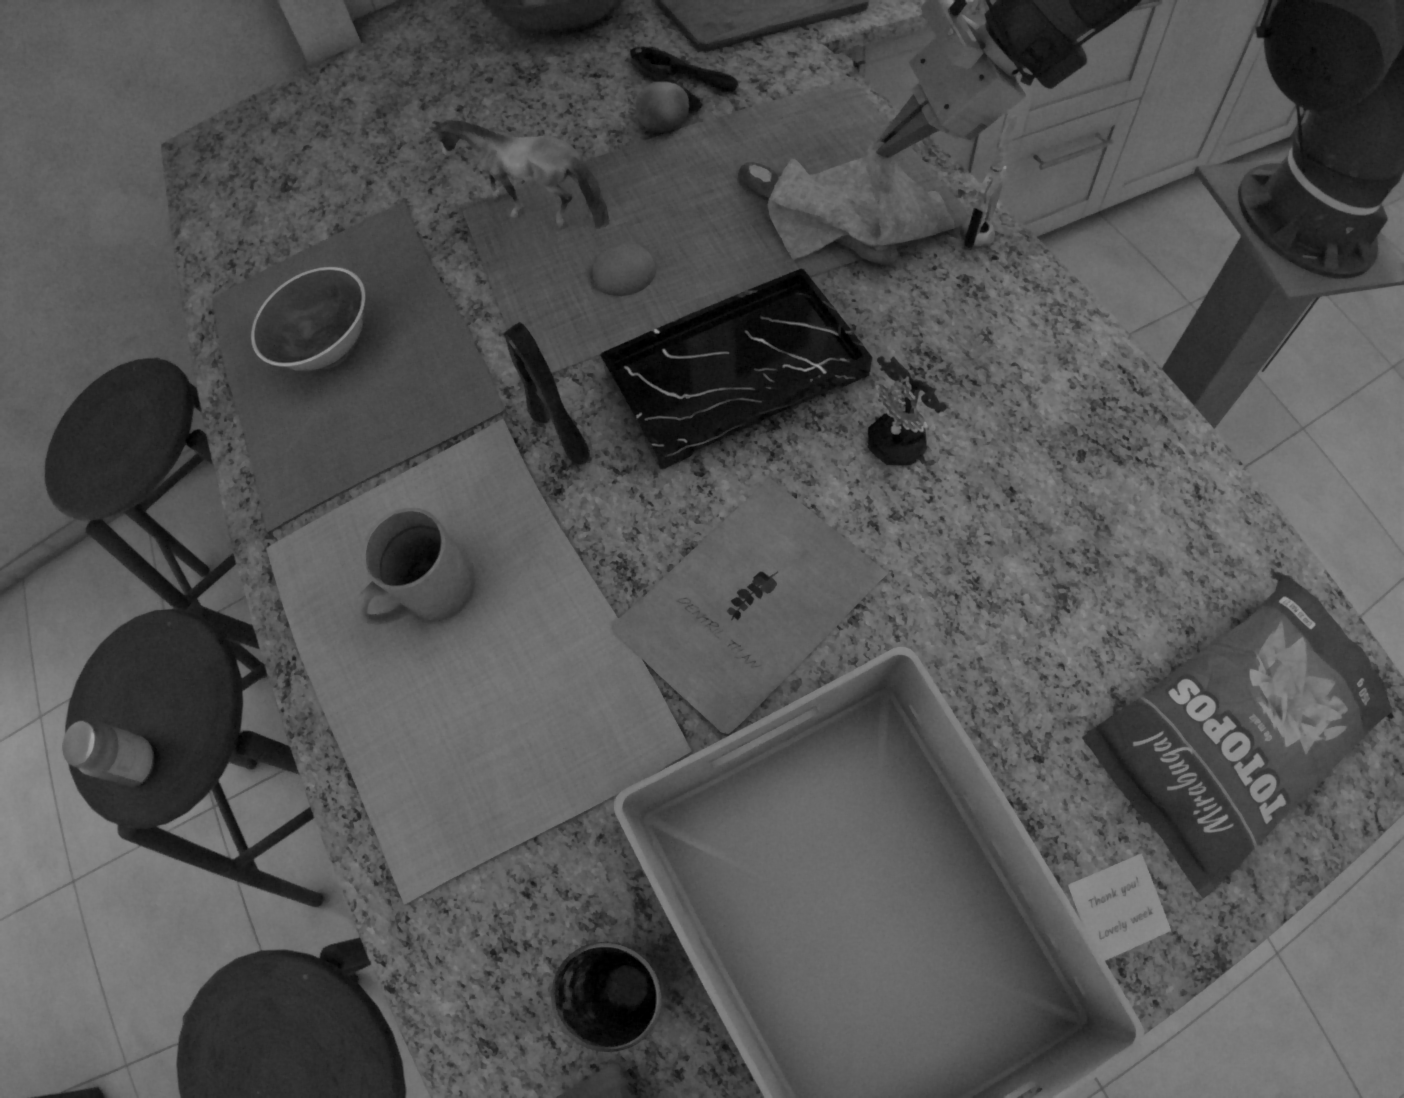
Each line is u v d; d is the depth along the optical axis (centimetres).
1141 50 153.3
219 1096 84.7
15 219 121.7
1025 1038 62.3
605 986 66.3
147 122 123.7
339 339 88.2
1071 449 84.8
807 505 83.9
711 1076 63.5
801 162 103.8
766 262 96.8
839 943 66.7
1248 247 101.4
